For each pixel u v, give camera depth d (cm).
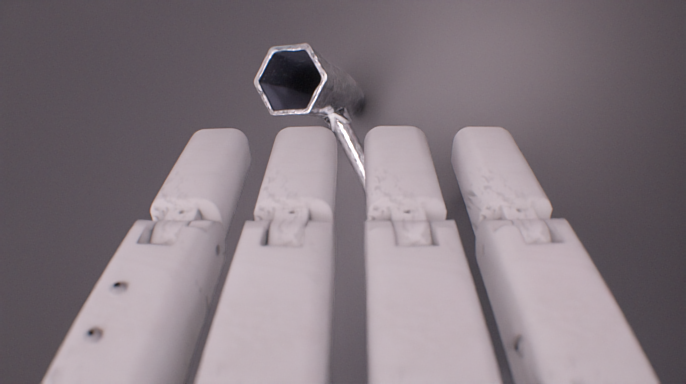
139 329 5.3
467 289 5.9
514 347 5.8
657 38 16.6
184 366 5.9
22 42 27.3
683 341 17.4
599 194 18.1
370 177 8.6
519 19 18.3
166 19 23.4
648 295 17.8
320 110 15.4
